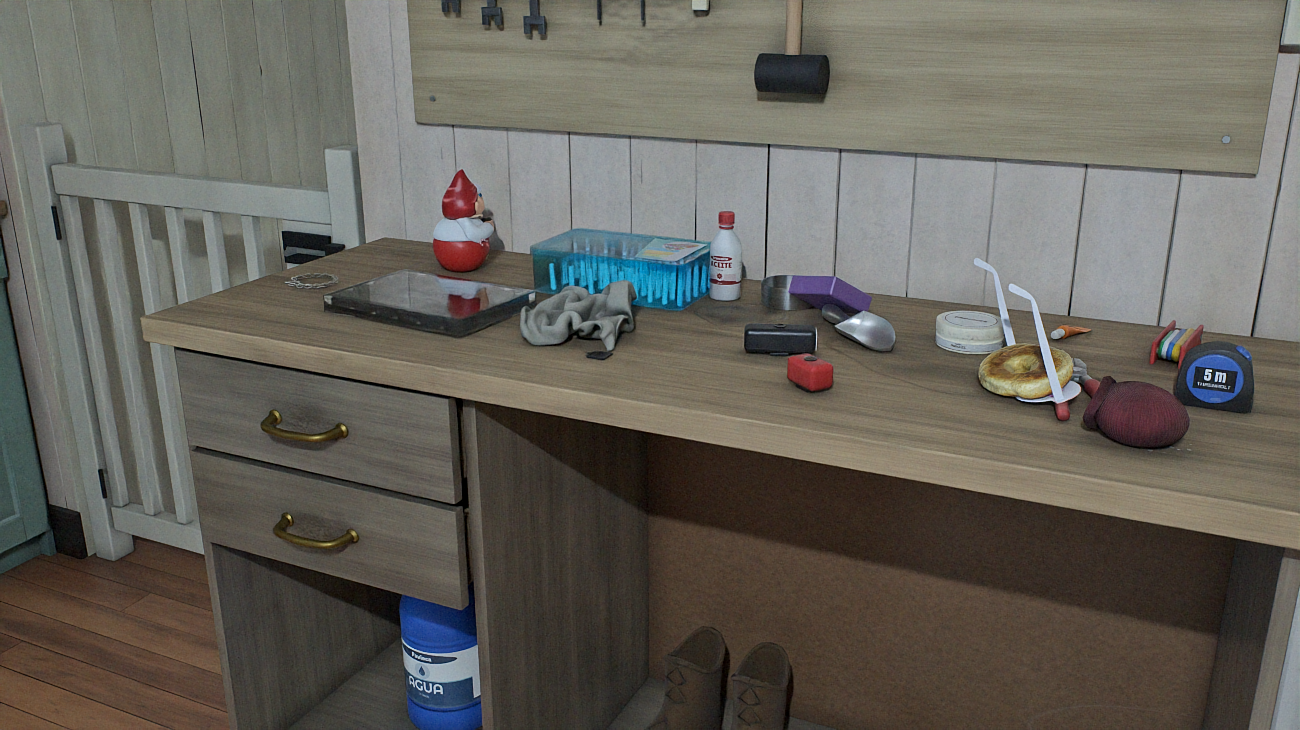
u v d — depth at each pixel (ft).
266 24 9.659
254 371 4.876
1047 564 5.320
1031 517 5.286
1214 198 4.638
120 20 8.365
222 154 9.417
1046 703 5.532
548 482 5.133
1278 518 3.195
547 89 5.754
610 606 5.938
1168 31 4.480
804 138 5.248
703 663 5.885
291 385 4.804
